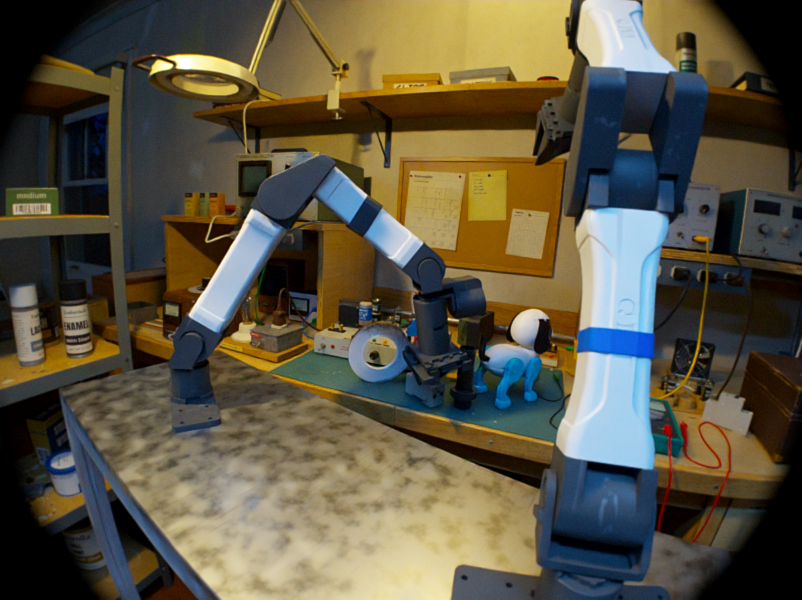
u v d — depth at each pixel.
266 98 1.343
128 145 1.860
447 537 0.369
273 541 0.348
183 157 1.730
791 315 0.943
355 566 0.328
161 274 1.539
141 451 0.461
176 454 0.465
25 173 2.257
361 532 0.370
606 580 0.242
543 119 0.555
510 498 0.431
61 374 0.790
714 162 0.976
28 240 2.359
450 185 1.267
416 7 1.223
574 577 0.247
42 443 0.913
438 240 1.311
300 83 1.435
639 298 0.268
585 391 0.271
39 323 0.803
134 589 0.689
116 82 0.815
